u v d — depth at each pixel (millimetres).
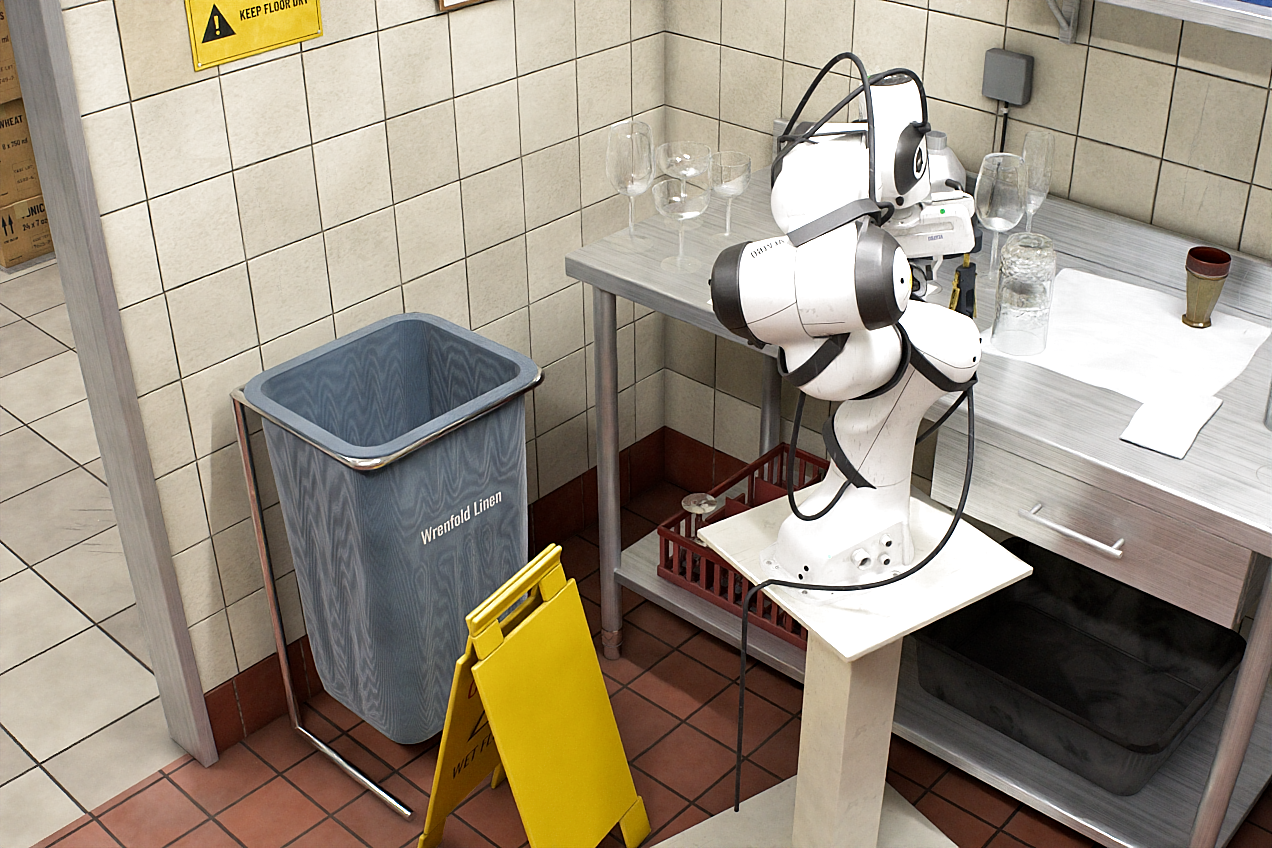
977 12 2389
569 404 3071
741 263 1535
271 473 2511
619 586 2791
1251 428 1929
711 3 2776
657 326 3210
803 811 2280
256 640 2618
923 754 2633
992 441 1970
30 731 2690
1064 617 2592
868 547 1923
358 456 2133
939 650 2346
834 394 1589
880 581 1857
